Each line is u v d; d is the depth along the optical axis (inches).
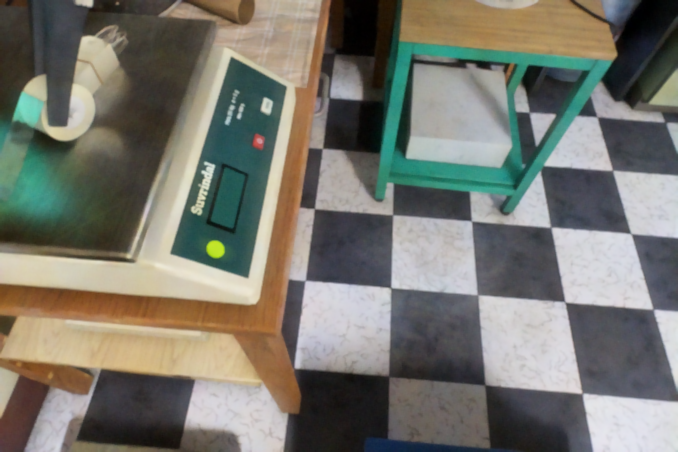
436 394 44.98
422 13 37.28
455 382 45.68
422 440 42.81
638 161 61.02
